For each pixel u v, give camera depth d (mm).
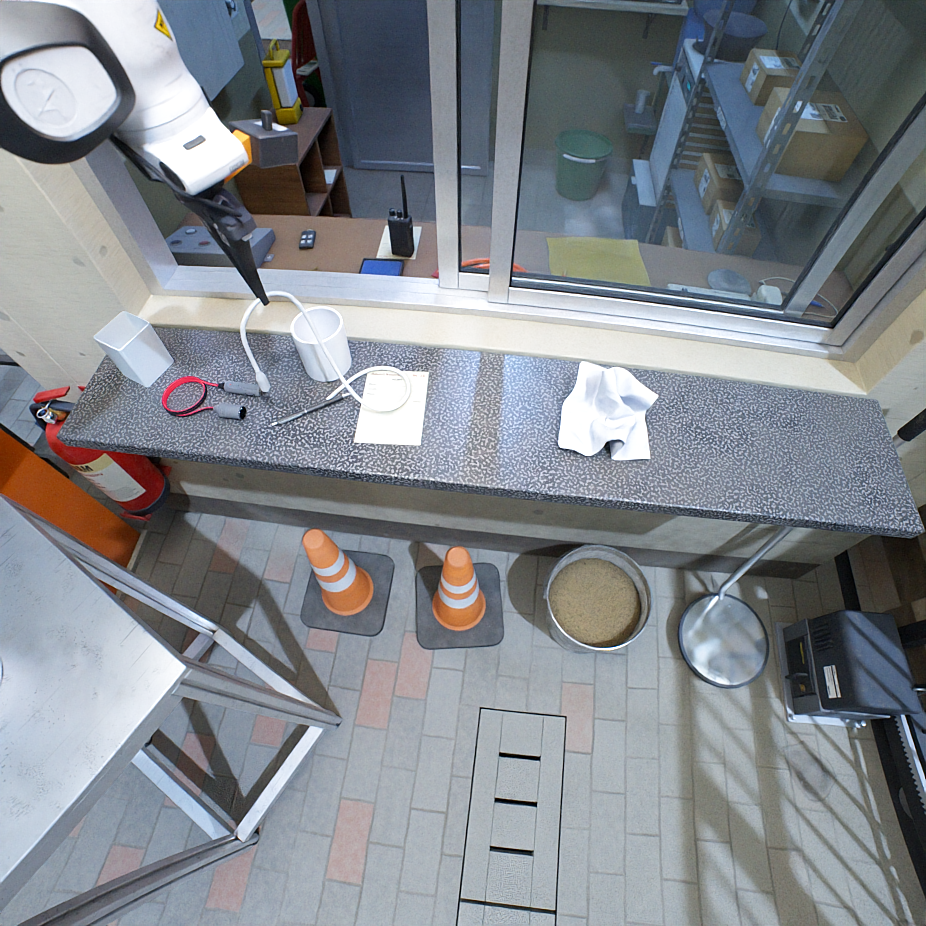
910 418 929
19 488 1230
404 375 892
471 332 943
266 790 1262
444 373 904
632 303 914
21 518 726
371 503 1550
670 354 925
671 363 914
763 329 918
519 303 950
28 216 764
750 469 813
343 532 1784
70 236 790
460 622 1568
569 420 834
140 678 616
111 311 940
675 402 879
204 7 1319
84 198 796
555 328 952
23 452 1232
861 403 888
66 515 1391
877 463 822
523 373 906
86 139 368
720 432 849
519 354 930
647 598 1435
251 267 587
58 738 578
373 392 881
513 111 653
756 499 785
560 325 956
